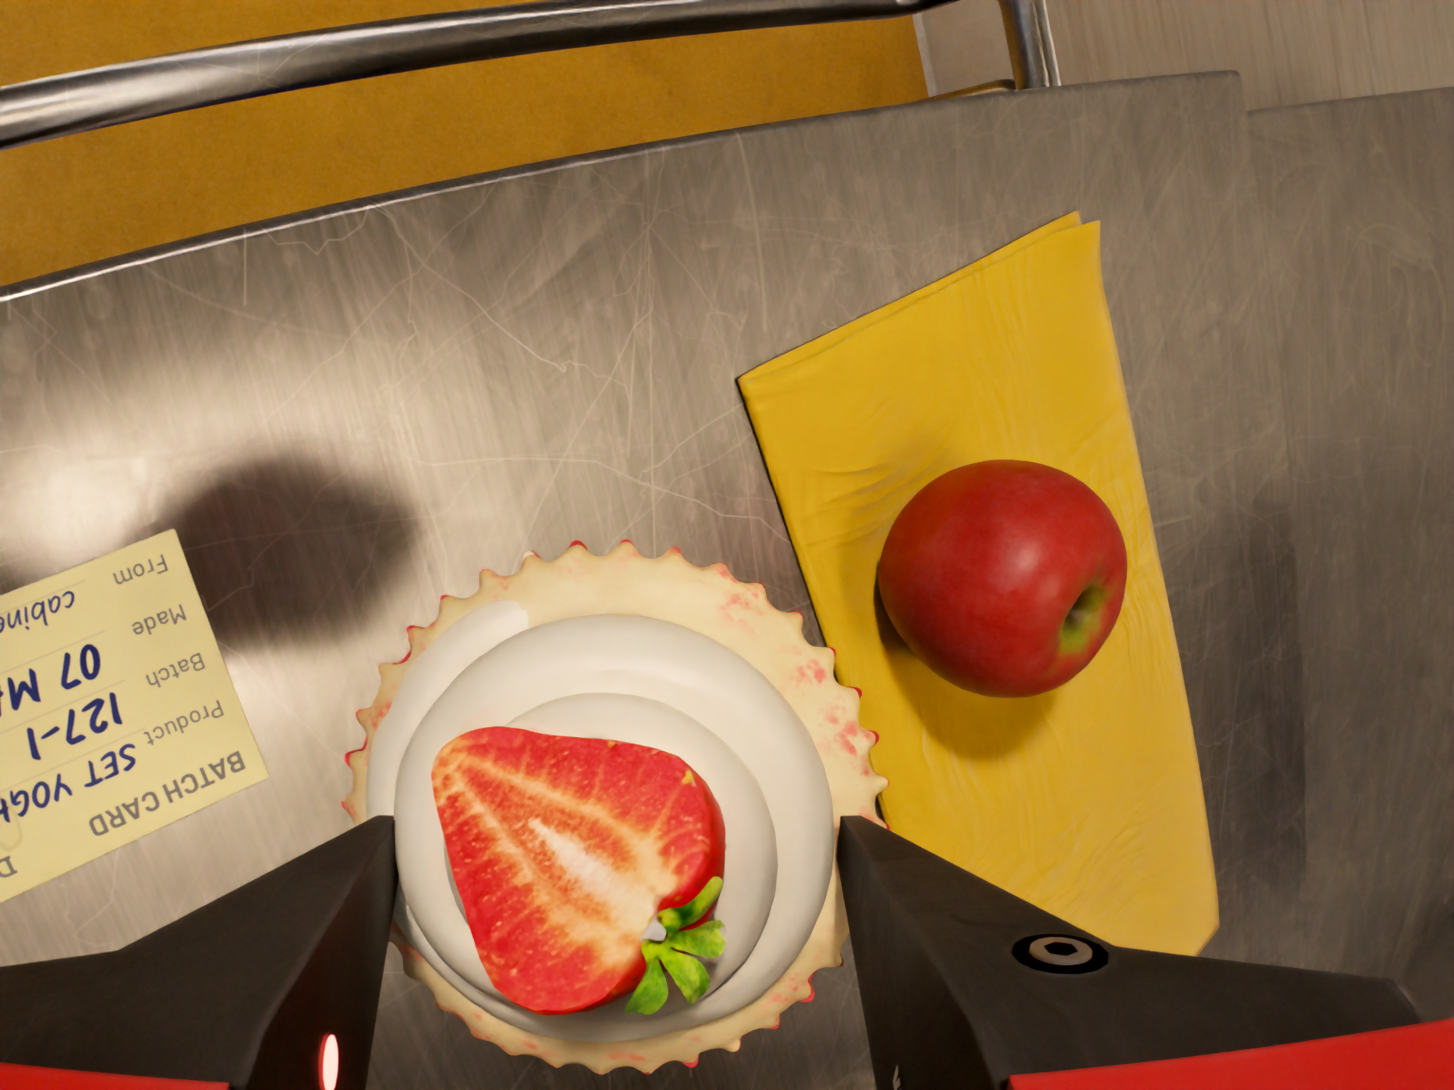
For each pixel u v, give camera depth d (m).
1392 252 0.636
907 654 0.365
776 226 0.322
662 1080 0.328
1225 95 0.455
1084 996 0.087
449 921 0.126
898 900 0.109
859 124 0.336
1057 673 0.320
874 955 0.116
